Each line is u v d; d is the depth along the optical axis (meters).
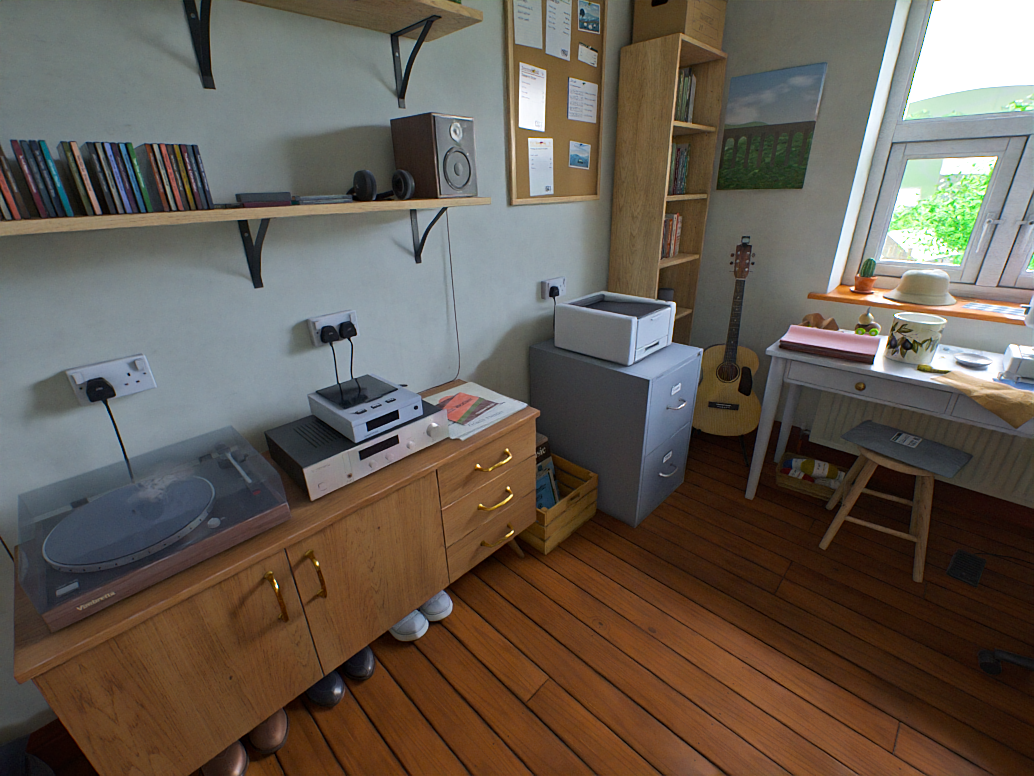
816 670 1.392
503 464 1.448
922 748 1.187
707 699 1.325
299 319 1.355
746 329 2.522
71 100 0.910
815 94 1.975
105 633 0.807
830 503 2.058
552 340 2.179
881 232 2.230
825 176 2.068
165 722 0.938
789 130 2.080
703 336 2.707
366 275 1.469
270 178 1.202
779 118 2.092
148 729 0.916
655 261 2.214
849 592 1.653
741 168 2.265
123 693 0.865
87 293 1.006
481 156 1.665
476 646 1.502
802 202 2.160
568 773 1.165
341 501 1.132
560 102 1.857
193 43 1.019
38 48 0.861
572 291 2.270
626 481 1.948
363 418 1.170
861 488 1.735
